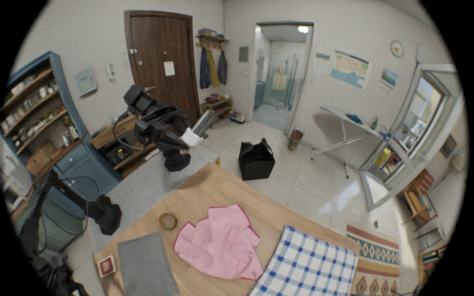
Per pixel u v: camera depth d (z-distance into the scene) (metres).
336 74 0.940
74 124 0.363
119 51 0.565
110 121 0.846
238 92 2.189
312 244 0.203
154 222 0.263
